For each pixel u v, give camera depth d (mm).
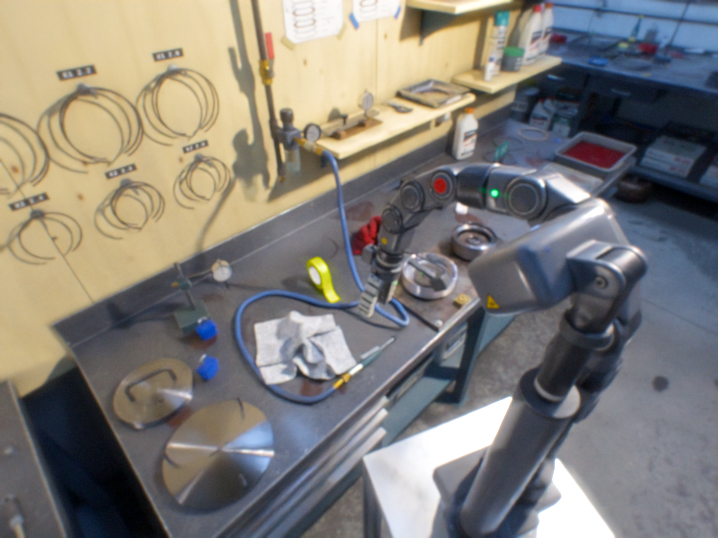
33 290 996
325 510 1449
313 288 1296
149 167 1051
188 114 1056
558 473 847
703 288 2536
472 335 1624
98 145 946
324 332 1147
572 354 310
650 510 1602
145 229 1123
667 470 1715
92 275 1080
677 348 2191
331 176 1541
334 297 1265
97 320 1142
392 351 1110
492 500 486
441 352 1823
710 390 1999
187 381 1014
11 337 1012
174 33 946
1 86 783
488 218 1586
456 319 1195
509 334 2269
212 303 1249
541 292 266
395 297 1245
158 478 864
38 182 864
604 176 1778
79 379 1310
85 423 1407
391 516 788
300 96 1272
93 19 831
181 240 1219
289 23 1130
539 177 426
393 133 1351
